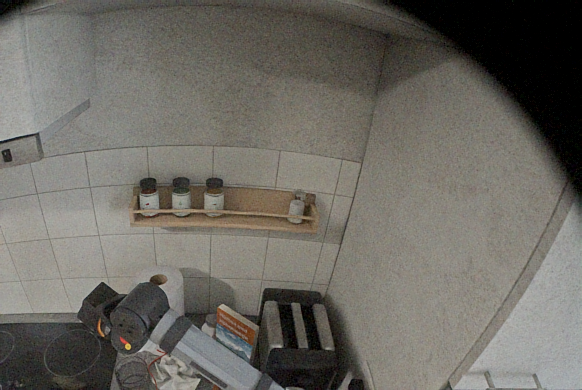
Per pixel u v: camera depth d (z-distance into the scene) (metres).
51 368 1.010
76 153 0.708
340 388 0.917
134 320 0.480
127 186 0.792
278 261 0.972
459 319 0.415
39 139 0.411
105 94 0.597
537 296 0.280
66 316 1.141
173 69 0.557
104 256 0.967
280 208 0.821
